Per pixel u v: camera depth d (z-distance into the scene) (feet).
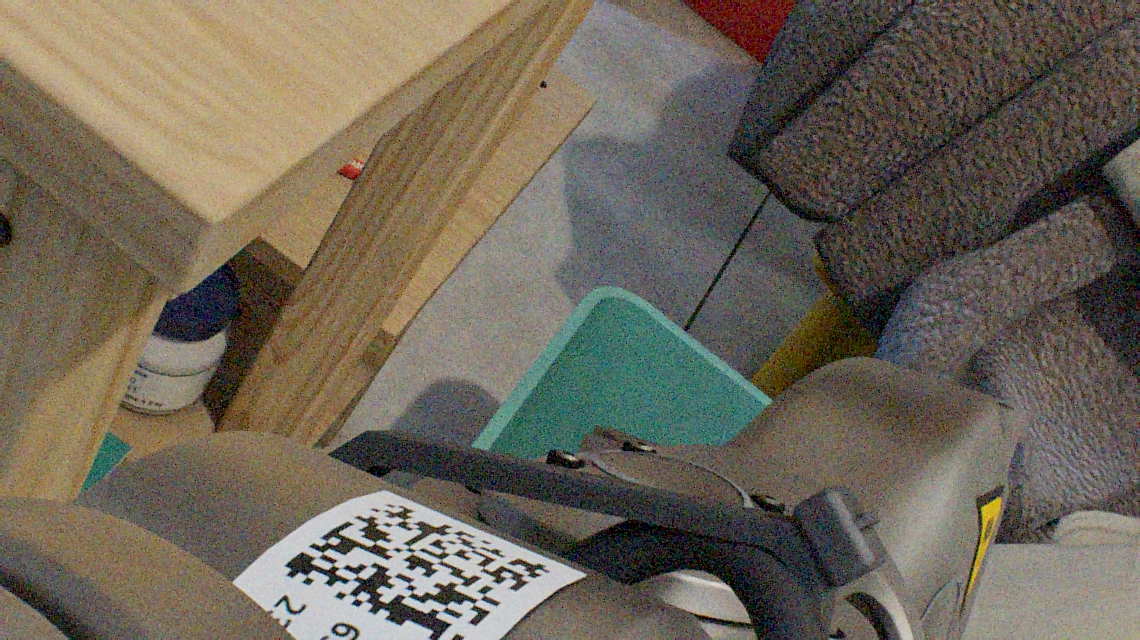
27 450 0.784
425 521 0.295
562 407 3.794
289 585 0.261
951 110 3.555
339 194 2.520
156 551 0.207
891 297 3.805
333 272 1.879
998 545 2.645
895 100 3.574
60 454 0.855
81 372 0.770
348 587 0.262
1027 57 3.436
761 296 5.714
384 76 0.665
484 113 1.643
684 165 6.049
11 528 0.197
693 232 5.749
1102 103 3.352
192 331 1.990
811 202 3.761
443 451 0.370
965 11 3.467
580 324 3.377
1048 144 3.438
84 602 0.184
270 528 0.278
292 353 1.998
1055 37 3.394
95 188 0.564
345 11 0.682
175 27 0.606
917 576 0.575
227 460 0.302
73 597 0.184
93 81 0.558
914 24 3.533
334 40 0.662
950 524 0.607
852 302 3.835
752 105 4.051
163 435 2.102
